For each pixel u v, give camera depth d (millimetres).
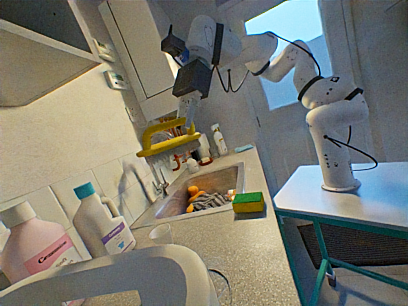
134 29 1001
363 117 553
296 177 836
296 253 1349
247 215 532
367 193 565
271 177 1716
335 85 592
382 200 517
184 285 149
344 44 1332
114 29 1025
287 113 1538
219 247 441
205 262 409
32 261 365
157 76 1043
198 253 447
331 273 1034
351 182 611
